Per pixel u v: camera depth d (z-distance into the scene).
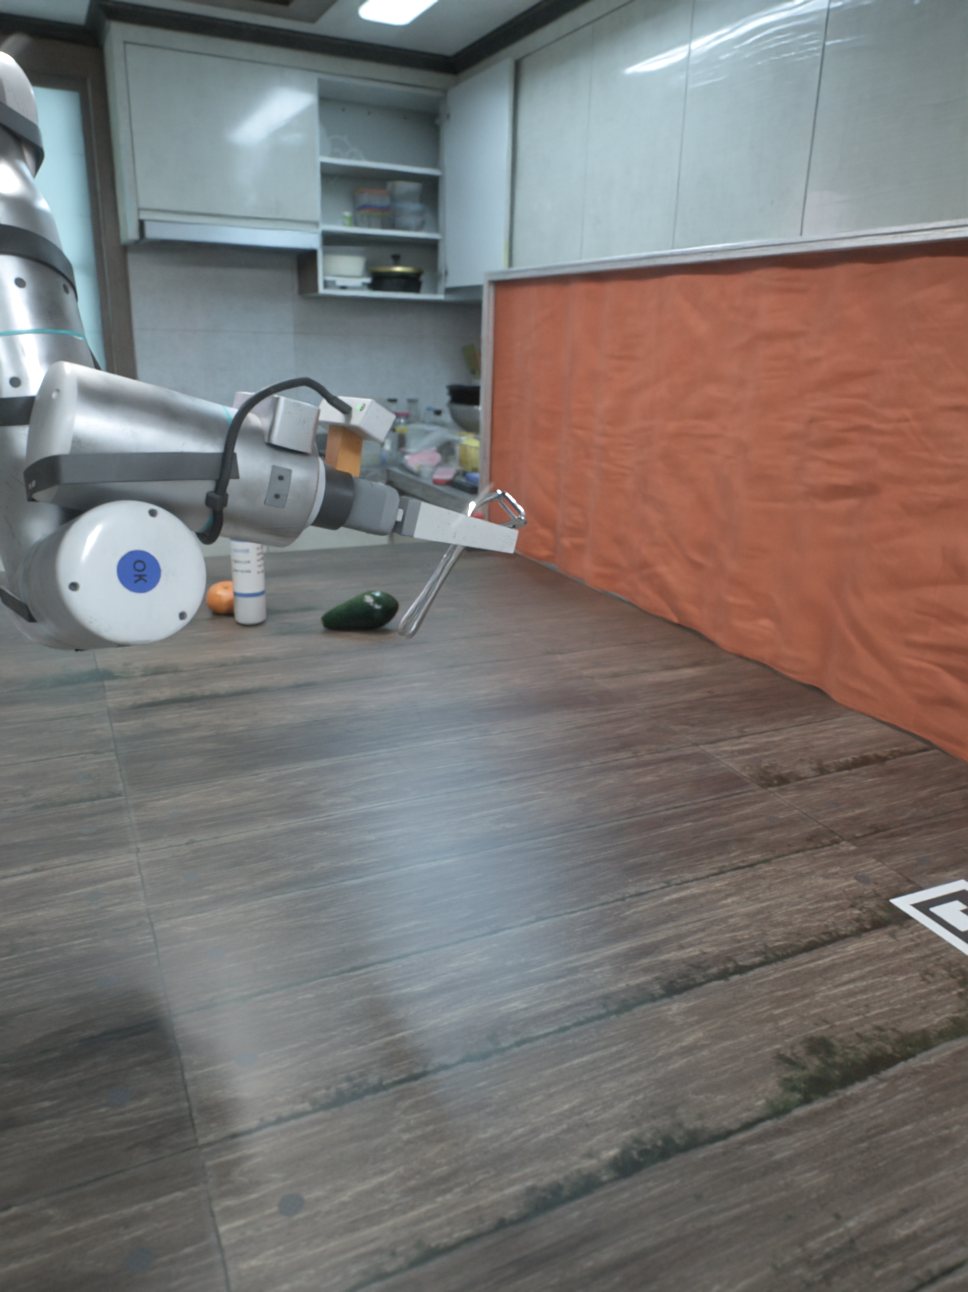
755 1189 0.541
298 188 3.194
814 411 1.278
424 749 1.100
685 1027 0.667
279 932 0.758
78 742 1.092
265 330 3.580
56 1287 0.474
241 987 0.694
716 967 0.732
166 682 1.283
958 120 1.613
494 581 1.862
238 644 1.446
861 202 1.815
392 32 2.999
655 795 1.006
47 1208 0.516
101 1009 0.667
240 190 3.118
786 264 1.289
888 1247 0.508
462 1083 0.611
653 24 2.316
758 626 1.431
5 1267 0.483
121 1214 0.514
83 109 3.132
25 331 0.681
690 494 1.548
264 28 2.971
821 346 1.254
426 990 0.696
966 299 1.054
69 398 0.606
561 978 0.714
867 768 1.085
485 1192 0.534
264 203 3.162
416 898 0.810
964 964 0.744
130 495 0.644
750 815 0.969
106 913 0.776
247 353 3.577
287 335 3.621
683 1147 0.567
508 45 2.958
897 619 1.186
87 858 0.855
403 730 1.151
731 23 2.075
